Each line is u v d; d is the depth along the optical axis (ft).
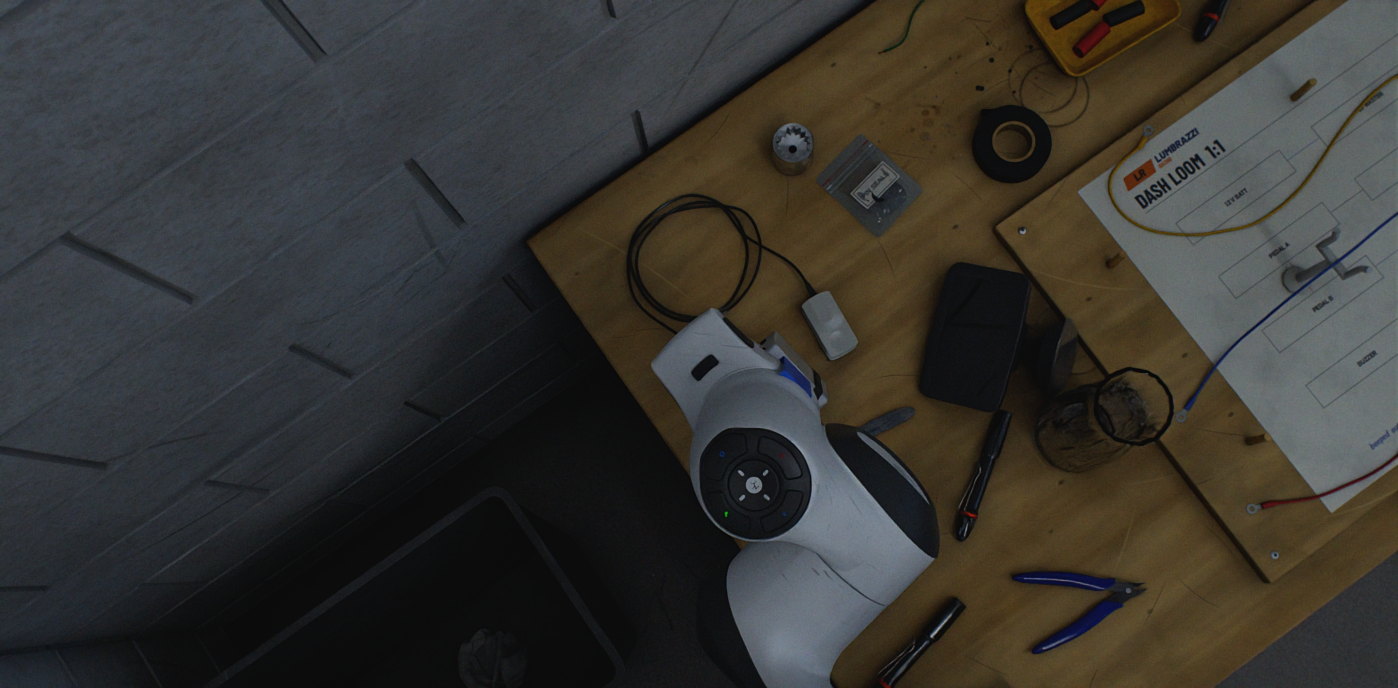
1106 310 4.126
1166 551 4.055
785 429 2.495
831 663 2.737
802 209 4.276
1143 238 4.159
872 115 4.320
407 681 6.955
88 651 5.345
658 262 4.265
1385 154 4.175
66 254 2.688
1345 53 4.234
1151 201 4.177
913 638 3.990
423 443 5.999
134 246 2.831
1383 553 4.030
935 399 4.159
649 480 7.104
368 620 5.728
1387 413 4.041
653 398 4.192
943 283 4.219
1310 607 4.012
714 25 3.792
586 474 7.122
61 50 2.137
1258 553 3.986
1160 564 4.049
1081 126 4.288
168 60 2.337
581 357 6.484
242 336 3.624
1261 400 4.061
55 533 4.053
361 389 4.714
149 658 5.794
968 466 4.120
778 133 4.172
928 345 4.135
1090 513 4.082
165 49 2.304
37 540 4.009
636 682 6.931
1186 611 4.023
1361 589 6.875
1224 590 4.030
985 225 4.245
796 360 3.177
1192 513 4.071
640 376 4.205
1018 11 4.361
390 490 6.415
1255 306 4.110
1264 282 4.121
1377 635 6.834
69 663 5.150
